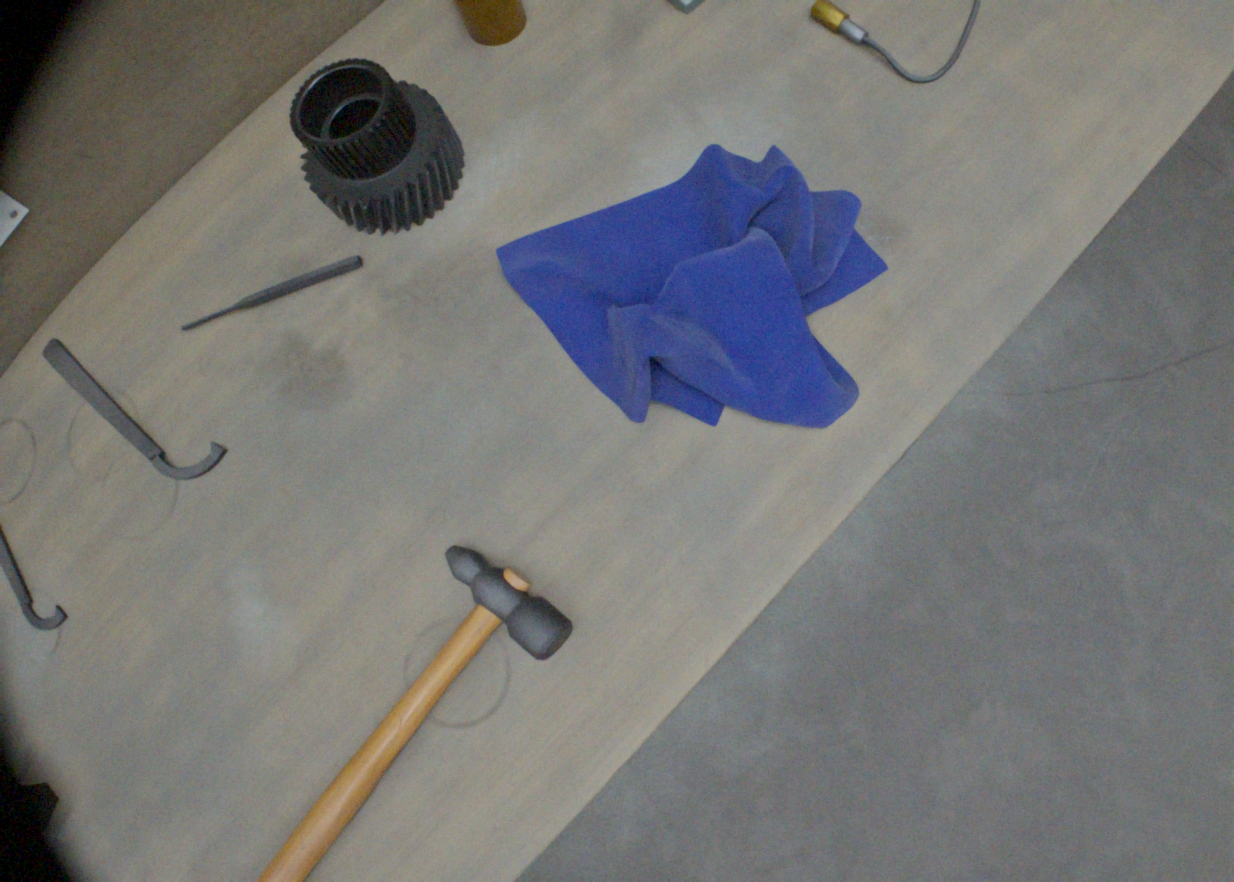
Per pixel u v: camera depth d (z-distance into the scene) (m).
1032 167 0.641
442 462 0.574
